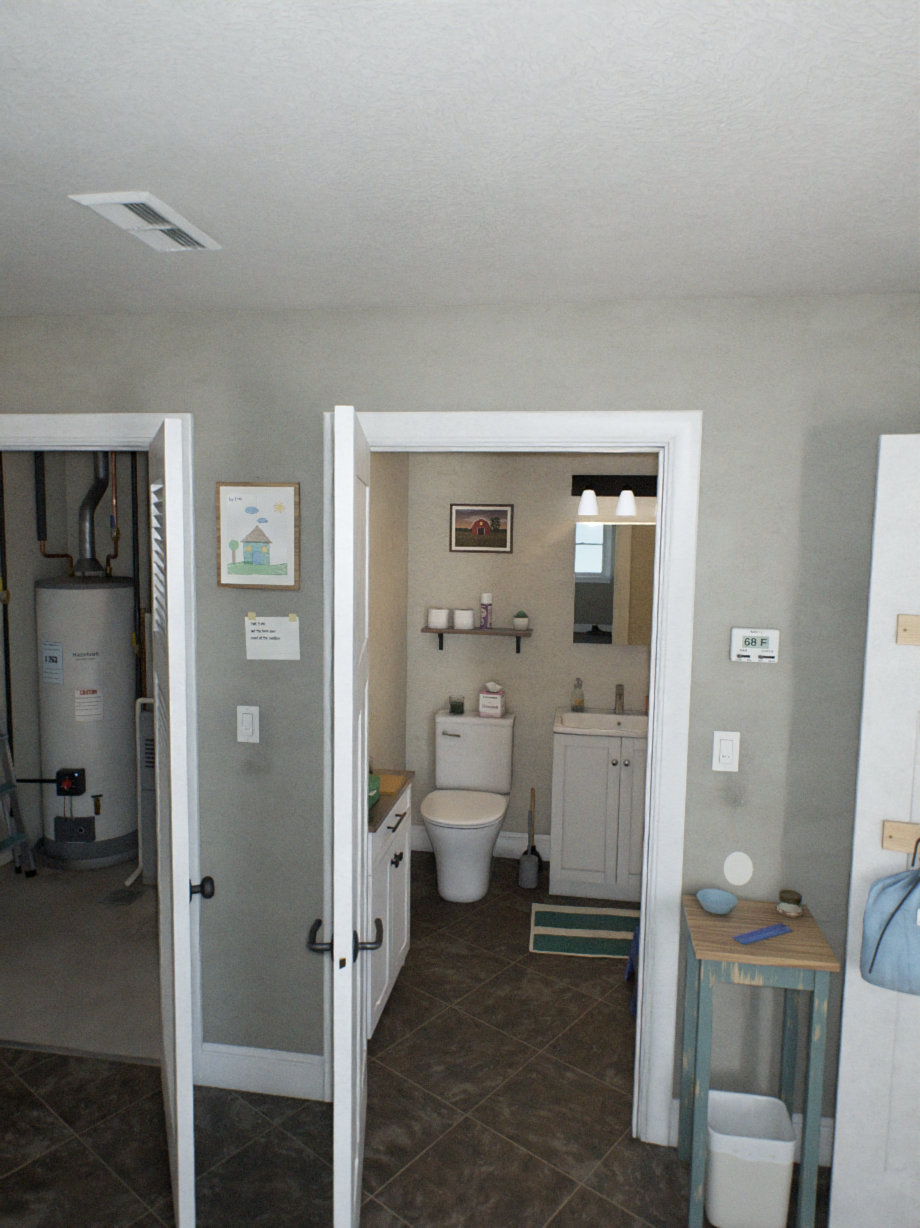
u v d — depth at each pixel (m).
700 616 2.305
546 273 2.025
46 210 1.661
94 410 2.532
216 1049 2.665
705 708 2.327
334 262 1.965
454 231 1.743
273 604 2.500
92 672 4.253
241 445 2.469
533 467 4.333
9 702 4.203
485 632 4.283
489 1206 2.221
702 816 2.357
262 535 2.467
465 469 4.390
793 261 1.904
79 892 4.038
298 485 2.436
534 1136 2.478
